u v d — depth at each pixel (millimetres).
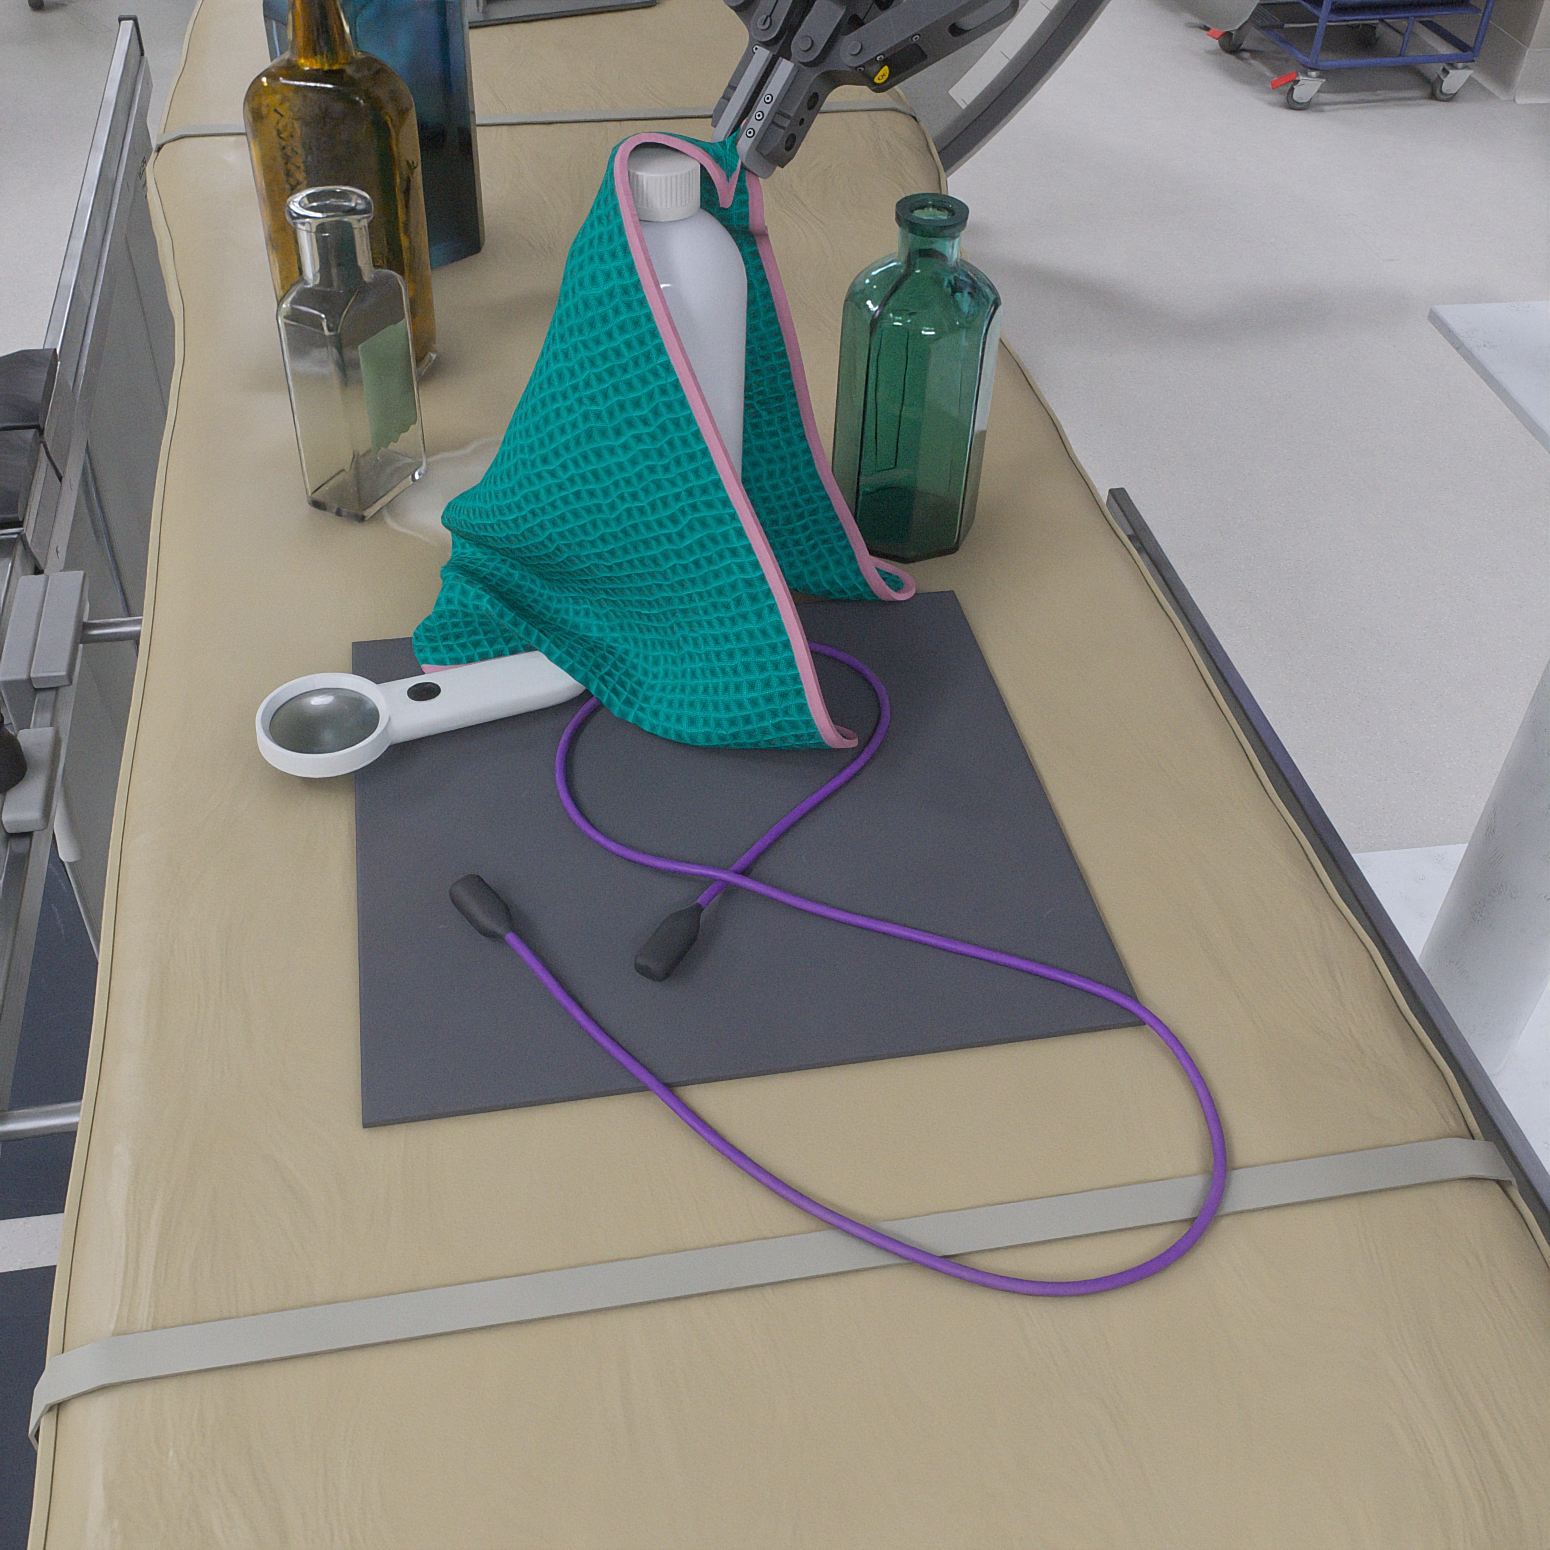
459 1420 467
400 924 595
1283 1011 585
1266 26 3426
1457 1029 692
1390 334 2778
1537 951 1515
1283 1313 500
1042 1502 456
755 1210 519
